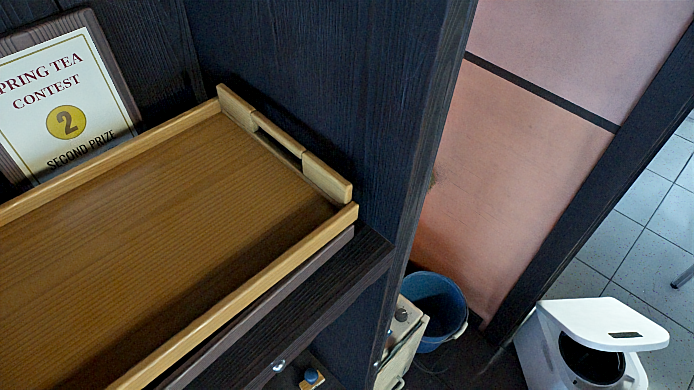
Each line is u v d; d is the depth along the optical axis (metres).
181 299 0.388
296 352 0.444
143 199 0.457
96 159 0.468
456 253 1.625
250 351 0.414
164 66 0.555
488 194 1.347
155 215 0.445
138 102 0.557
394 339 1.280
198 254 0.417
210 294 0.392
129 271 0.404
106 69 0.478
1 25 0.409
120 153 0.480
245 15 0.452
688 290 1.939
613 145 0.974
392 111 0.374
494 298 1.611
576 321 1.403
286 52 0.436
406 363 1.527
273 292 0.427
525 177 1.213
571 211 1.147
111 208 0.449
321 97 0.436
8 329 0.367
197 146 0.508
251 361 0.408
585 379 1.420
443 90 0.348
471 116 1.229
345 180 0.429
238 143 0.513
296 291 0.454
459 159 1.353
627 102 0.920
